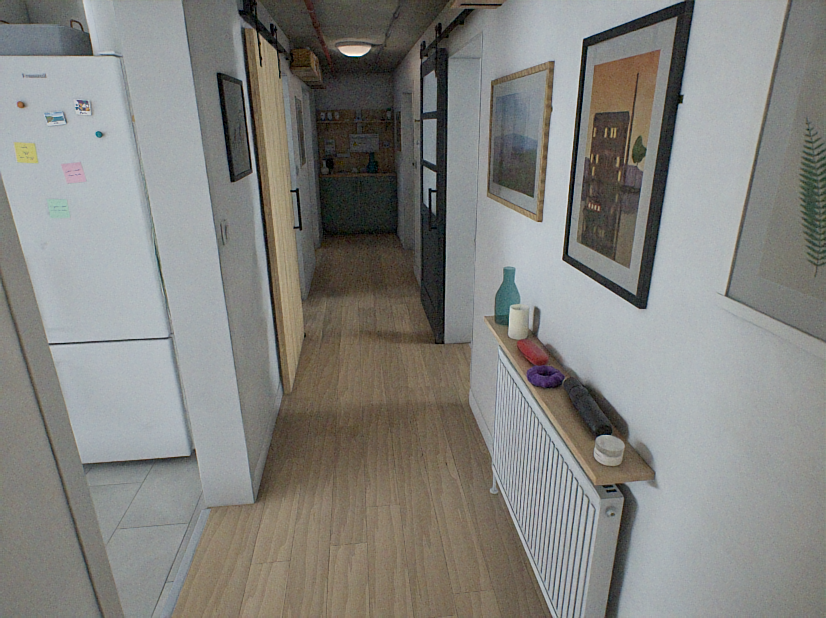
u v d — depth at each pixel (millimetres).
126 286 2201
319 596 1811
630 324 1193
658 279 1073
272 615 1743
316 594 1819
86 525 912
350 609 1762
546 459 1546
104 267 2163
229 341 1988
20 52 2044
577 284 1472
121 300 2219
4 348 733
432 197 3835
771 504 800
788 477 765
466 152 3405
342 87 7393
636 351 1172
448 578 1878
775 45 731
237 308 2136
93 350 2281
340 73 7327
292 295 3436
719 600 931
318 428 2814
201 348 1985
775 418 784
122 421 2414
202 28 1814
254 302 2486
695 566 995
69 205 2064
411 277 5563
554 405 1385
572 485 1373
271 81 2957
